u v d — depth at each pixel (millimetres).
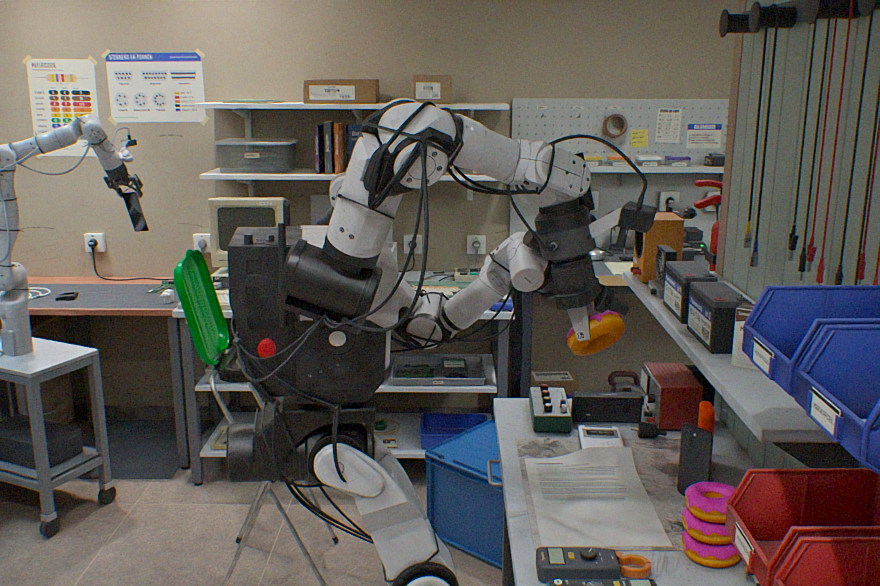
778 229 1709
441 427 3609
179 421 3513
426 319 1771
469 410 4071
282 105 3458
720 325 1462
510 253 1719
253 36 3664
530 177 1266
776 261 1718
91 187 3831
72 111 3748
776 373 927
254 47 3676
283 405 1597
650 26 3641
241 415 3754
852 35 1397
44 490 2986
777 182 1715
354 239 1264
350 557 2919
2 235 2941
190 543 3003
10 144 2931
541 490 1700
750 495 1083
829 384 870
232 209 3495
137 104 3738
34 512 3213
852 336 857
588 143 3742
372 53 3678
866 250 1345
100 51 3685
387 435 3549
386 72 3697
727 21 1779
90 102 3738
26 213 3863
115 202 3847
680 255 1959
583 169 1308
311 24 3650
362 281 1332
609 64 3681
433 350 4009
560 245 1324
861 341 858
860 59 1368
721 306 1454
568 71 3690
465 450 3015
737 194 1956
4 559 2899
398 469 1752
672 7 3621
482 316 3218
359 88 3468
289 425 1580
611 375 3787
